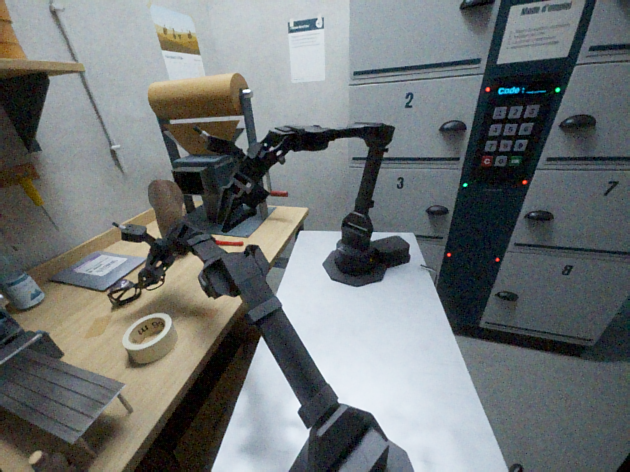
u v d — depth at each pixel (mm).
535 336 1410
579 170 1011
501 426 1166
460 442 429
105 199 1059
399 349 587
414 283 774
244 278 371
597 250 1120
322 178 1811
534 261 1222
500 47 912
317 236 1063
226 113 964
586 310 1259
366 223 767
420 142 1130
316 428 316
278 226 1111
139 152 1185
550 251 1180
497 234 1215
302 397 322
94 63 982
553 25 850
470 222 1226
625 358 1393
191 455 887
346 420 321
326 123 1627
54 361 501
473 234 1249
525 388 1299
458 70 975
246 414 490
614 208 1033
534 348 1481
